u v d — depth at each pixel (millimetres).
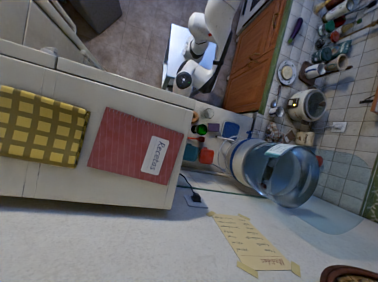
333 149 1147
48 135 313
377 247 563
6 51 288
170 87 1696
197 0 1813
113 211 398
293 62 1205
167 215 440
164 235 355
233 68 1851
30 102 296
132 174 366
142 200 388
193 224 427
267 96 1174
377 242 608
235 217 525
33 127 304
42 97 299
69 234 294
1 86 283
